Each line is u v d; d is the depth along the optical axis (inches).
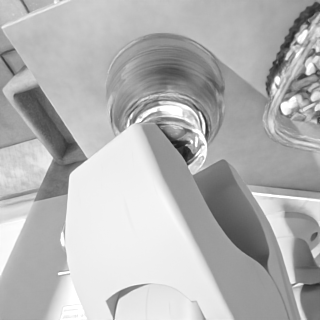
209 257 4.21
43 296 32.19
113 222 5.08
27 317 30.92
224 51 9.02
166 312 4.51
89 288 5.54
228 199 7.01
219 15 8.32
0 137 54.65
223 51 9.02
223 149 11.73
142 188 4.71
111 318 5.30
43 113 45.43
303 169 12.36
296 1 8.02
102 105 10.48
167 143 5.52
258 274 5.06
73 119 10.94
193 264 4.13
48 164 59.14
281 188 13.21
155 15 8.37
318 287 11.16
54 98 10.34
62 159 47.73
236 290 4.32
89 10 8.33
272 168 12.37
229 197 7.00
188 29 8.60
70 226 5.96
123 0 8.13
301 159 11.98
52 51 9.18
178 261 4.27
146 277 4.67
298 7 8.12
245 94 10.01
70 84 9.95
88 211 5.62
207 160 12.17
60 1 8.29
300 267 12.17
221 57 9.15
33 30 8.75
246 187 7.34
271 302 4.93
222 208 7.08
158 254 4.47
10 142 55.42
